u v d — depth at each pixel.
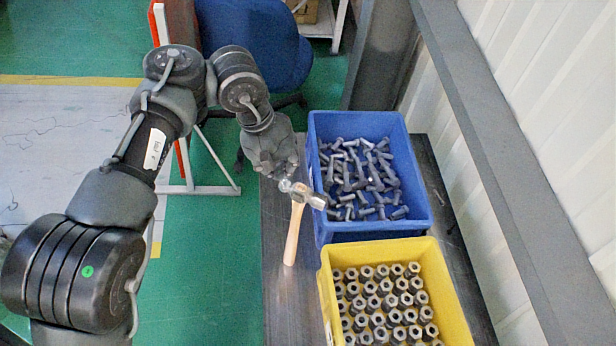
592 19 1.013
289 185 0.907
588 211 1.046
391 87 2.289
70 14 2.944
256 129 0.684
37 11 2.923
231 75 0.586
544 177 1.171
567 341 0.898
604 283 1.003
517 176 1.162
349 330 1.069
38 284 0.403
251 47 1.725
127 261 0.441
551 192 1.141
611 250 0.964
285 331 1.060
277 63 1.783
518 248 1.053
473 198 1.575
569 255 1.028
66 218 0.450
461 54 1.471
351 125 1.376
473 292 1.180
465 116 1.304
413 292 1.132
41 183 2.127
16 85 2.498
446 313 1.034
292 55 1.794
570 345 0.894
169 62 0.554
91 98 2.503
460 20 1.600
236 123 2.513
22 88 2.489
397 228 1.121
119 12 3.019
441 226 1.299
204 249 2.013
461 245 1.267
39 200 2.069
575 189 1.090
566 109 1.119
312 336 1.060
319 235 1.182
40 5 2.966
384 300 1.092
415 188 1.222
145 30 2.932
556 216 1.094
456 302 0.996
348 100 2.258
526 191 1.134
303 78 2.080
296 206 0.936
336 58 2.984
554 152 1.163
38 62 2.631
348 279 1.102
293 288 1.129
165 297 1.858
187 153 1.931
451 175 1.748
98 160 2.247
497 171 1.165
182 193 2.165
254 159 0.737
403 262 1.176
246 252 2.028
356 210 1.288
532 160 1.205
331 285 0.987
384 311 1.102
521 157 1.207
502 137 1.247
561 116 1.137
